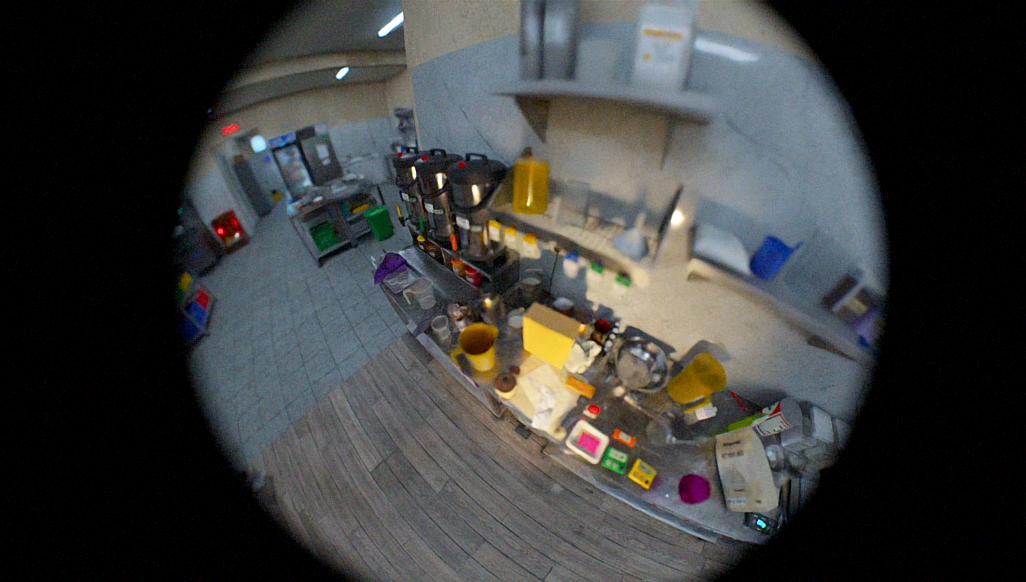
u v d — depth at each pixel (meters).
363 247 2.739
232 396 0.888
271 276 2.118
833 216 0.271
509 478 1.008
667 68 0.296
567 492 0.951
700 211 0.520
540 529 0.787
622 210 0.676
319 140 3.172
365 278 2.248
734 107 0.329
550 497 0.930
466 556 0.640
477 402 1.368
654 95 0.299
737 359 0.646
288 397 1.096
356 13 0.970
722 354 0.684
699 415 0.637
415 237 1.404
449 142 0.988
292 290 1.974
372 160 4.490
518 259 1.116
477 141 0.879
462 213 0.803
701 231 0.458
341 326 1.710
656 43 0.275
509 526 0.795
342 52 1.661
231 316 1.483
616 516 0.823
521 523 0.811
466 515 0.821
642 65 0.318
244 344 1.292
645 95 0.308
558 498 0.925
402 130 4.550
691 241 0.487
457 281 1.155
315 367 1.352
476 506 0.867
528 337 0.784
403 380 1.424
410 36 0.706
